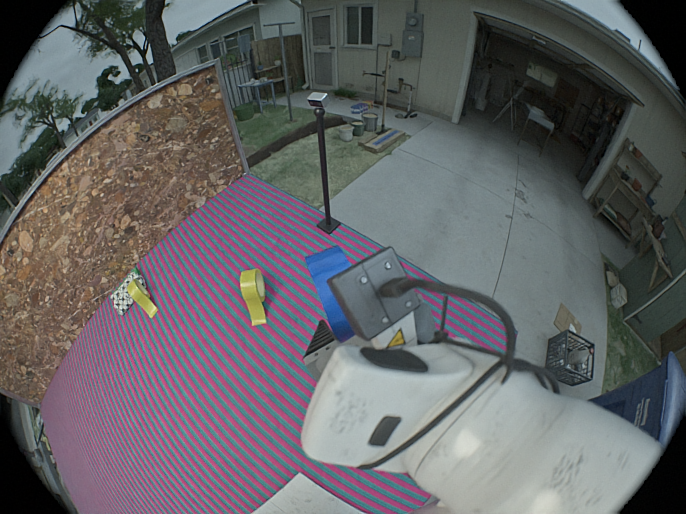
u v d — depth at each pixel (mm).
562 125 4431
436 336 120
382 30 2672
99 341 506
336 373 85
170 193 738
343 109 3533
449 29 2070
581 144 3926
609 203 1948
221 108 716
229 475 343
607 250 1686
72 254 425
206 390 478
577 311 1297
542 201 2153
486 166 2506
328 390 84
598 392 821
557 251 1691
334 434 81
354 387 81
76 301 476
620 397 380
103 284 593
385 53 3034
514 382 74
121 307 568
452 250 1714
